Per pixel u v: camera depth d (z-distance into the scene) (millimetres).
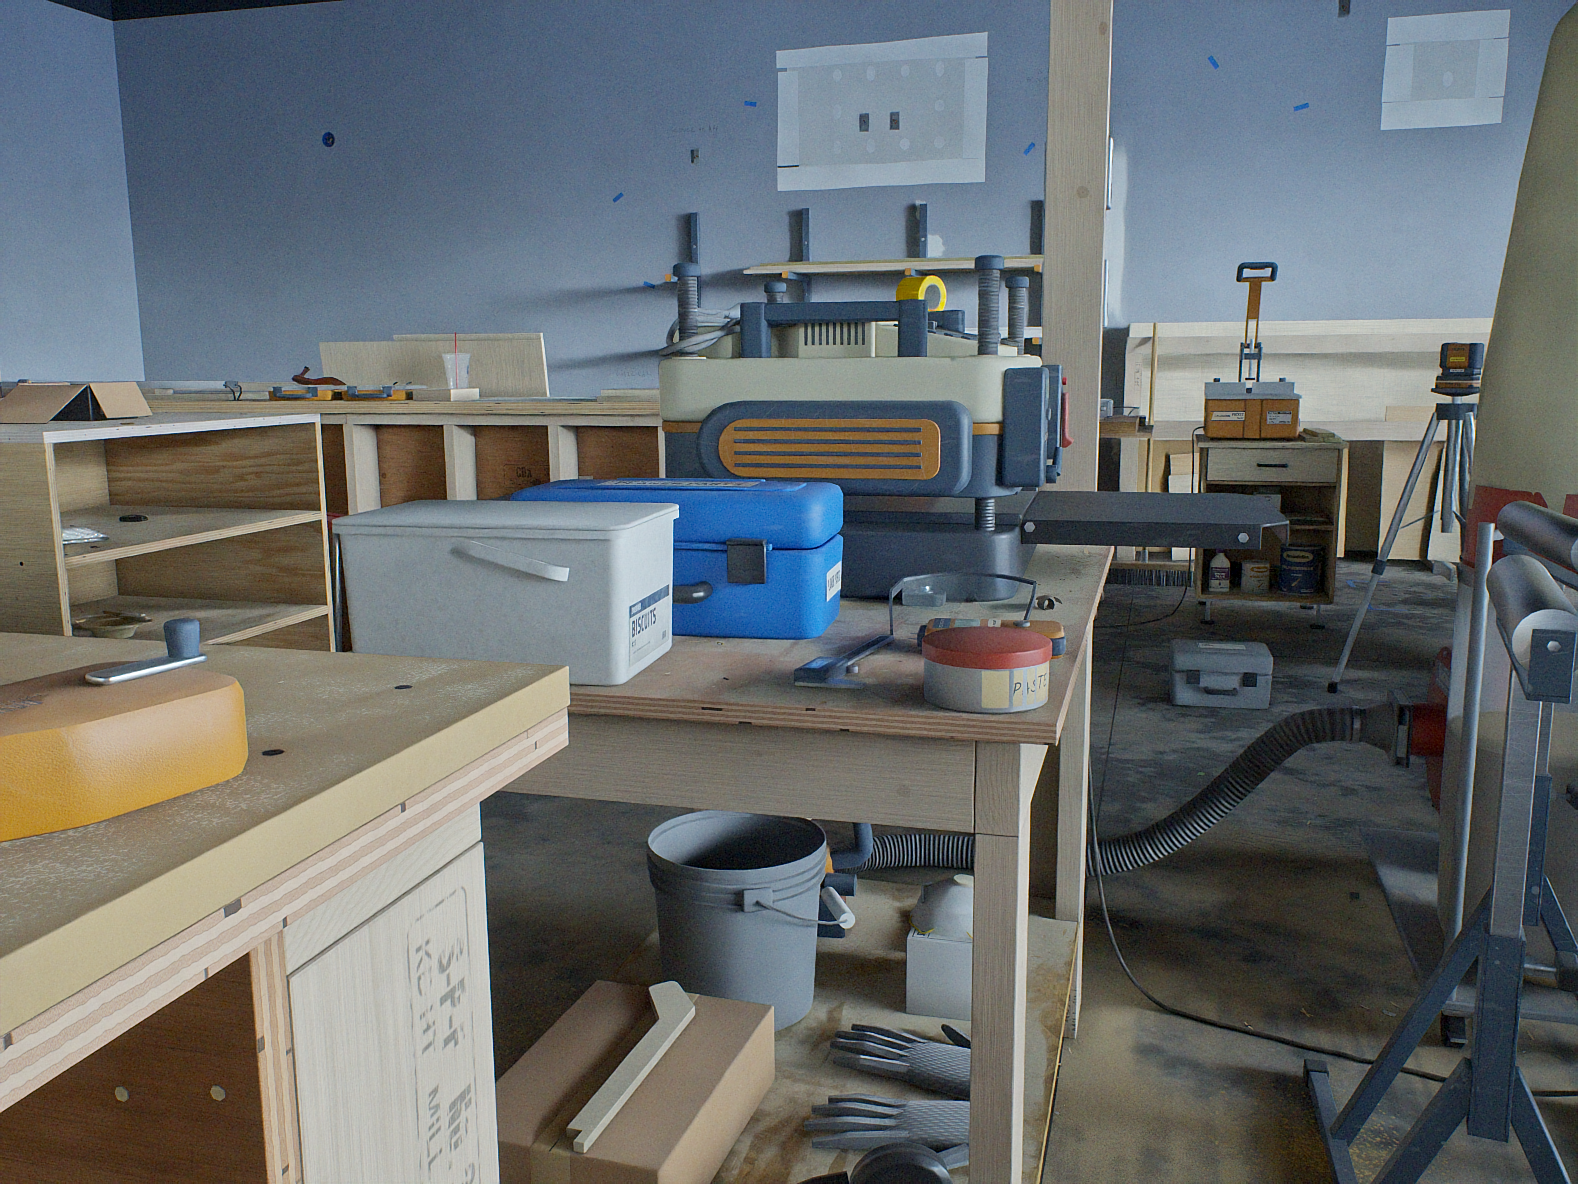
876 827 3136
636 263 8290
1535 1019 2036
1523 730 1192
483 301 8614
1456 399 4094
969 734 1076
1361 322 7119
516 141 8372
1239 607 5814
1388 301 7177
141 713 408
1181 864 2894
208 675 443
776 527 1350
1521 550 1806
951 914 1823
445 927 566
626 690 1172
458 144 8481
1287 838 3044
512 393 4907
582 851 2998
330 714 524
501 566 1180
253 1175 460
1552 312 1957
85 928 336
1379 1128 1905
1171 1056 2104
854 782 1142
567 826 3159
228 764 435
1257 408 5313
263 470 3052
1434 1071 2055
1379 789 3380
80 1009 335
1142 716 4078
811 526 1346
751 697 1144
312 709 532
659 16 7995
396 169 8626
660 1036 1553
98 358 9006
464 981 583
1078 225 2033
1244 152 7248
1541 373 1970
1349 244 7183
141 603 3108
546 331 8529
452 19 8353
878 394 1562
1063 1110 1956
